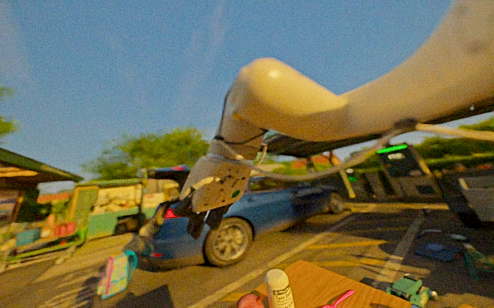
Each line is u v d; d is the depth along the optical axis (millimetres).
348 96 163
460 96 82
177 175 3045
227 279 1555
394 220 2649
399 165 4114
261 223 2255
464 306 965
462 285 1130
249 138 199
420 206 3303
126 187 4927
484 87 71
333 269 1505
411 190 3912
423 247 1664
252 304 388
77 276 2022
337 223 2862
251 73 110
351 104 156
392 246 1800
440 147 10585
